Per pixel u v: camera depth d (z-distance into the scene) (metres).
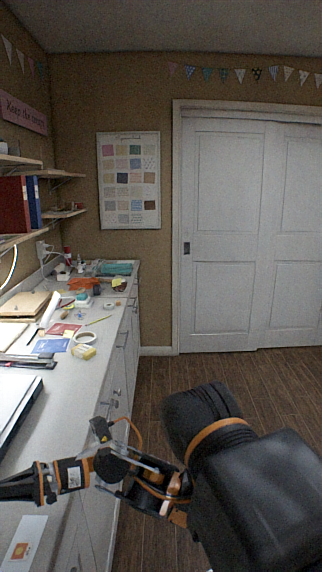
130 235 2.283
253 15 1.425
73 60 1.842
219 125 2.037
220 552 0.238
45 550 0.438
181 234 2.309
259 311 2.554
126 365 1.640
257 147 2.095
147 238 2.295
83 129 2.004
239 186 2.193
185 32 1.599
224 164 2.136
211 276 2.435
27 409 0.738
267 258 2.392
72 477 0.431
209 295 2.493
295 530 0.199
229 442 0.310
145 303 2.481
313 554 0.201
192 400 0.374
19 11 1.389
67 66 1.854
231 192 2.208
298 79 1.914
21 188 1.157
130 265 2.065
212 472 0.250
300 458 0.258
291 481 0.236
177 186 2.154
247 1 1.319
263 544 0.190
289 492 0.226
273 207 2.293
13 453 0.614
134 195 2.171
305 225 2.349
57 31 1.564
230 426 0.331
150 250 2.328
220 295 2.495
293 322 2.655
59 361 0.983
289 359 2.557
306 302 2.589
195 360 2.576
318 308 2.619
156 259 2.354
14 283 1.522
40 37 1.622
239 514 0.212
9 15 1.371
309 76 1.908
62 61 1.842
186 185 2.182
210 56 1.858
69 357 1.009
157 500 0.451
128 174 2.118
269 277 2.495
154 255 2.342
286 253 2.426
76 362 0.981
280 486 0.232
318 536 0.200
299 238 2.384
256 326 2.605
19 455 0.610
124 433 1.527
